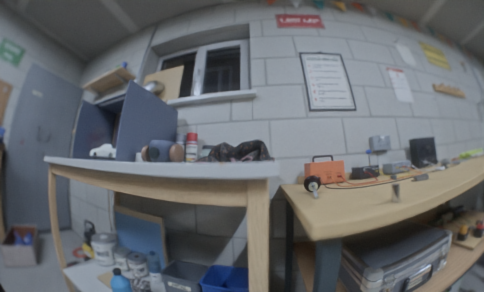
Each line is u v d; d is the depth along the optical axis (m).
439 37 0.825
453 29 0.625
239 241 0.771
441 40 0.816
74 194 1.010
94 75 1.303
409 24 0.908
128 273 0.534
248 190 0.273
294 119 0.870
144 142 0.615
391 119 0.783
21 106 0.455
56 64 0.939
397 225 0.392
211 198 0.284
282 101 0.899
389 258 0.237
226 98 0.927
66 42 0.945
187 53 1.323
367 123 0.804
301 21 1.009
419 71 0.806
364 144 0.784
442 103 0.719
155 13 1.137
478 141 0.545
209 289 0.463
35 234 0.372
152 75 1.128
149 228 0.703
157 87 1.006
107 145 0.569
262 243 0.250
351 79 0.871
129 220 0.726
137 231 0.707
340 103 0.844
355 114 0.826
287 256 0.662
